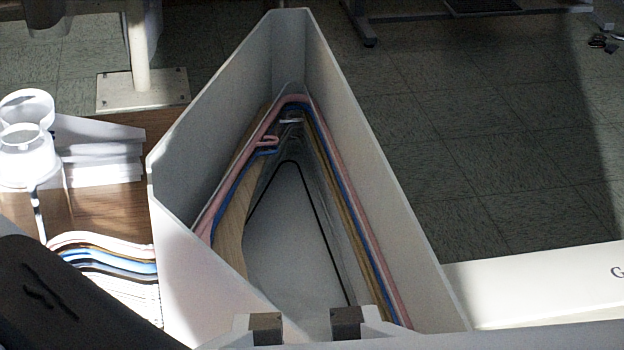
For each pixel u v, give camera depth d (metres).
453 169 2.372
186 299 0.511
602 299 0.773
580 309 0.763
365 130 0.573
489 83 2.816
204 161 0.637
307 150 0.771
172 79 2.772
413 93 2.742
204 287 0.480
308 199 0.741
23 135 0.594
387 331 0.214
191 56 2.935
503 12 3.048
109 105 2.619
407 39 3.091
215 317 0.485
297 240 0.693
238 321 0.231
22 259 0.075
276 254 0.677
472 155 2.436
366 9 3.318
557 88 2.801
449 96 2.731
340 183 0.646
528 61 2.967
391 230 0.533
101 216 0.720
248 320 0.231
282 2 0.771
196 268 0.479
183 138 0.585
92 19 3.193
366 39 2.985
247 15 3.243
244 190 0.646
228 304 0.462
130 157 0.758
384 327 0.218
